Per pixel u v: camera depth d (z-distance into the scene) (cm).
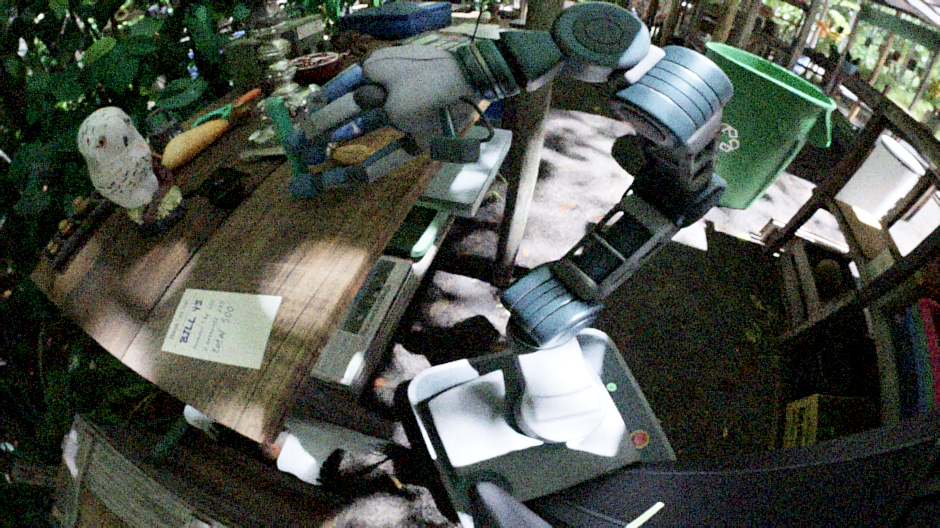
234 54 44.3
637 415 69.0
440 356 103.2
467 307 113.4
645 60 20.6
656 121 22.0
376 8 72.0
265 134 36.2
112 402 82.0
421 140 26.4
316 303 26.8
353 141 40.3
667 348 104.8
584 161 162.2
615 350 79.0
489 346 105.3
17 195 63.3
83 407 72.0
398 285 82.2
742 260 128.0
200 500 31.8
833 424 79.7
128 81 59.9
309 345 24.6
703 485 25.6
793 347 97.8
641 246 44.7
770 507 13.6
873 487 7.4
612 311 113.2
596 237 46.8
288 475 73.6
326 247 30.1
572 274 48.9
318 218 32.3
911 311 48.3
